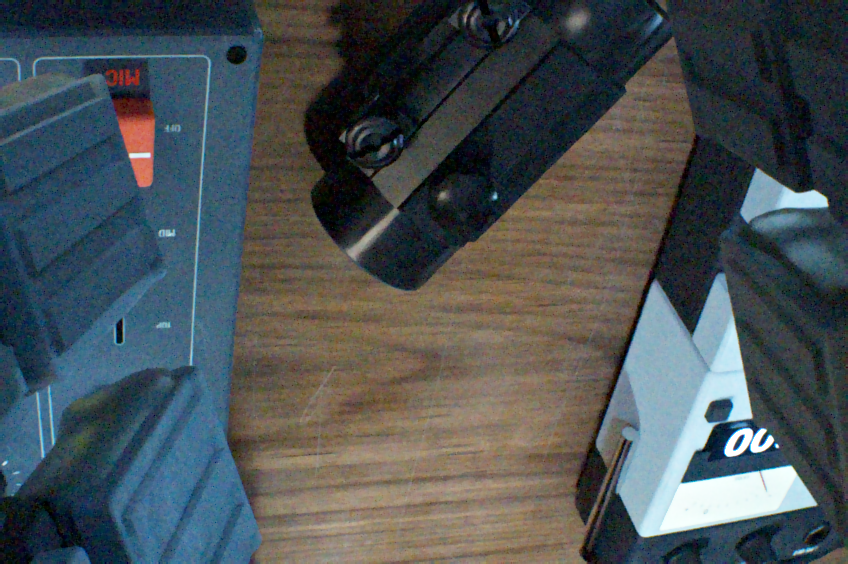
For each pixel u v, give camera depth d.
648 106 0.341
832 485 0.081
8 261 0.075
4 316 0.076
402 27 0.296
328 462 0.410
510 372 0.405
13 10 0.228
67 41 0.226
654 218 0.373
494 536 0.471
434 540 0.461
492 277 0.371
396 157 0.280
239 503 0.107
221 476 0.103
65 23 0.227
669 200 0.370
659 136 0.351
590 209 0.363
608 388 0.426
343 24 0.296
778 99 0.071
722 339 0.343
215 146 0.253
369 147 0.279
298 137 0.315
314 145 0.319
